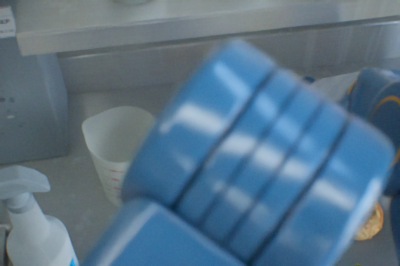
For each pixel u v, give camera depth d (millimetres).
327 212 230
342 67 1267
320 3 620
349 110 586
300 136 240
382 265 975
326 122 245
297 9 621
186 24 616
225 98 238
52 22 604
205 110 236
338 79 663
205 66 244
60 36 604
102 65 1182
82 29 602
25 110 1019
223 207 236
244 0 621
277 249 234
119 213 250
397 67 1264
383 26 1209
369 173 237
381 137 258
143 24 608
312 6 621
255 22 627
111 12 613
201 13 609
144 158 241
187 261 241
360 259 982
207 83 239
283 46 1212
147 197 245
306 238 230
